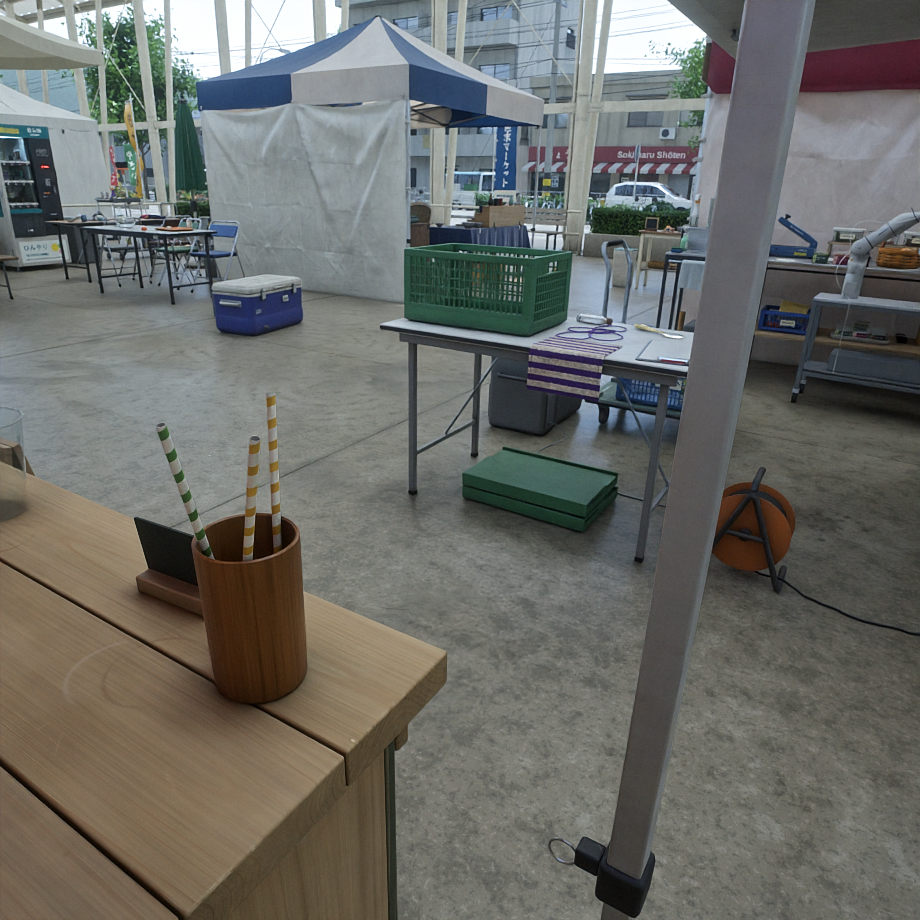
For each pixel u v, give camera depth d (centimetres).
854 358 389.3
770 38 32.8
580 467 281.4
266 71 751.8
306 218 747.7
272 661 45.1
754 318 38.8
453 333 239.9
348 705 46.3
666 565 45.0
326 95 685.2
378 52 703.9
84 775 40.3
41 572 60.8
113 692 46.9
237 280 561.3
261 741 43.2
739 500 214.5
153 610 55.9
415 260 249.1
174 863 35.2
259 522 47.8
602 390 370.5
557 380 221.4
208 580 42.4
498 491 264.0
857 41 268.4
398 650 52.0
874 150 433.9
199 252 737.5
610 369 212.7
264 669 45.0
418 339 248.3
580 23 1180.1
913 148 422.7
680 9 219.8
